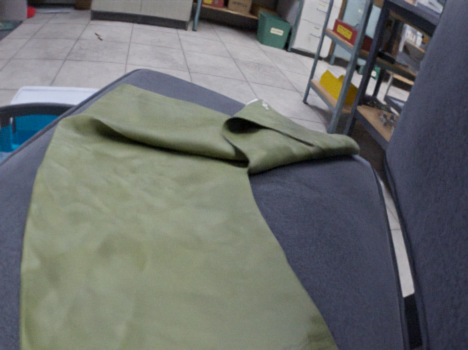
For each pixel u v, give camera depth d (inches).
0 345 5.35
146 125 13.40
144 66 71.25
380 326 8.83
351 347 7.93
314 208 12.01
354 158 17.47
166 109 15.59
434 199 10.15
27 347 5.50
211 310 7.92
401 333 9.27
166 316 7.39
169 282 8.29
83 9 103.35
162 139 12.93
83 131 12.45
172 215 10.63
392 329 8.95
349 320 8.64
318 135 15.74
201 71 77.68
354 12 117.31
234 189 11.69
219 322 7.66
